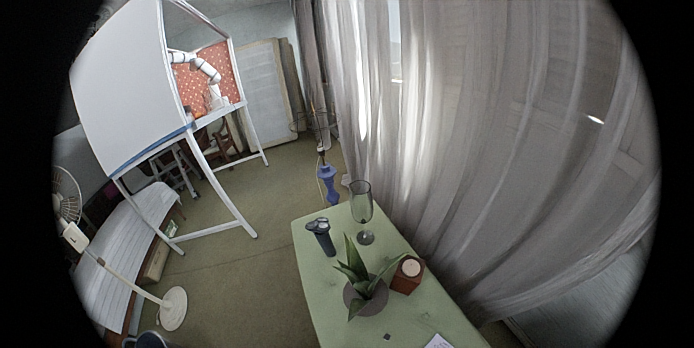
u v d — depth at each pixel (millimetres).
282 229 1056
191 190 1333
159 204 773
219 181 1727
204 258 789
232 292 624
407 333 228
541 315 199
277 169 1807
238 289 648
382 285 273
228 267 764
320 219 367
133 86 217
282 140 2429
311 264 403
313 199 1310
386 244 440
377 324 257
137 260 356
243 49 1710
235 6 1367
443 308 260
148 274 422
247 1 1383
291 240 974
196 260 759
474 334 184
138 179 1038
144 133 345
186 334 299
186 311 421
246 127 2151
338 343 224
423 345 197
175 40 1163
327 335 241
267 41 1805
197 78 1030
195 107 1167
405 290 287
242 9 1543
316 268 391
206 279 654
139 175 1066
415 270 261
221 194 718
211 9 1108
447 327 217
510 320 329
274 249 912
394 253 415
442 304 269
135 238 411
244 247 913
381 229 489
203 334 351
